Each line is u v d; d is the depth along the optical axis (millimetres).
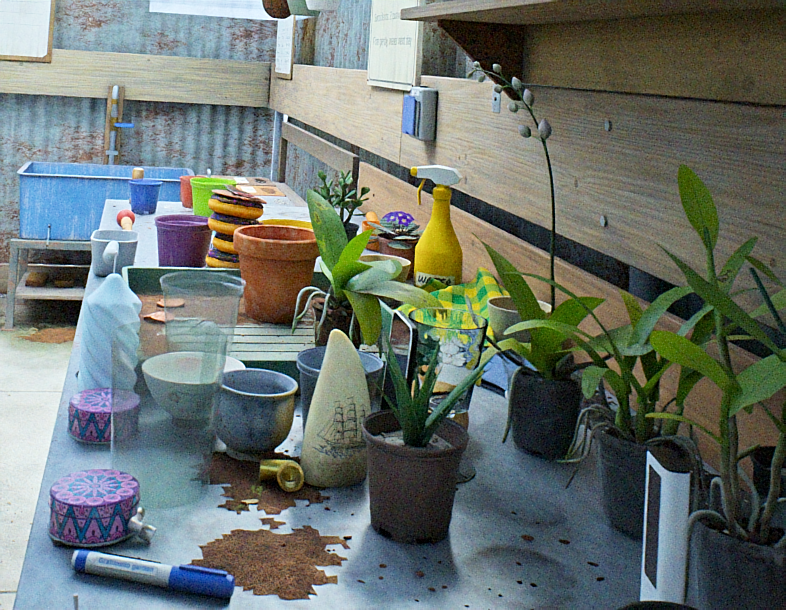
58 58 4909
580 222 1484
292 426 1118
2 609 2172
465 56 2399
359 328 1349
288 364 1211
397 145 2543
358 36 3551
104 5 5049
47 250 4942
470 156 1988
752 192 1079
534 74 1696
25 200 4337
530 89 1709
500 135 1833
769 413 728
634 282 1405
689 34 1225
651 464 649
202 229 1796
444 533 869
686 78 1225
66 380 1224
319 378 986
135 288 1663
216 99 5022
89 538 815
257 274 1531
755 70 1089
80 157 4997
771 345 743
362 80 2991
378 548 848
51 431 3191
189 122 5087
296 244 1516
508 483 999
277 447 1054
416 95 2259
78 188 4368
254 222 1748
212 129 5099
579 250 1709
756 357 1027
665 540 622
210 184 2378
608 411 956
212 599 752
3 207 4923
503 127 1821
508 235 1704
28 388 3575
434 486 855
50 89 4897
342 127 3231
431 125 2222
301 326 1520
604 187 1417
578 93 1522
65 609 726
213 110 5103
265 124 5135
